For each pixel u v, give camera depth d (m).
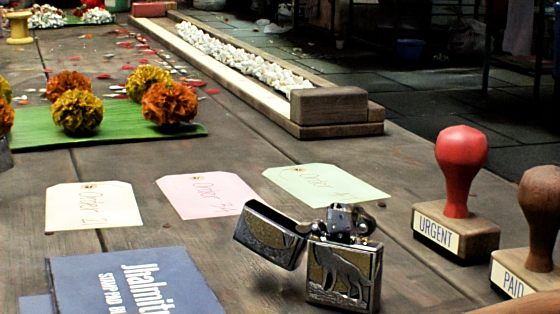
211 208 0.539
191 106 0.722
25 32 1.318
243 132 0.746
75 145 0.687
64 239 0.482
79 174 0.626
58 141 0.683
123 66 1.074
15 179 0.595
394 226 0.519
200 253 0.468
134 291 0.373
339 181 0.603
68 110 0.690
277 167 0.640
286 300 0.410
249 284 0.428
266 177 0.614
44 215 0.521
